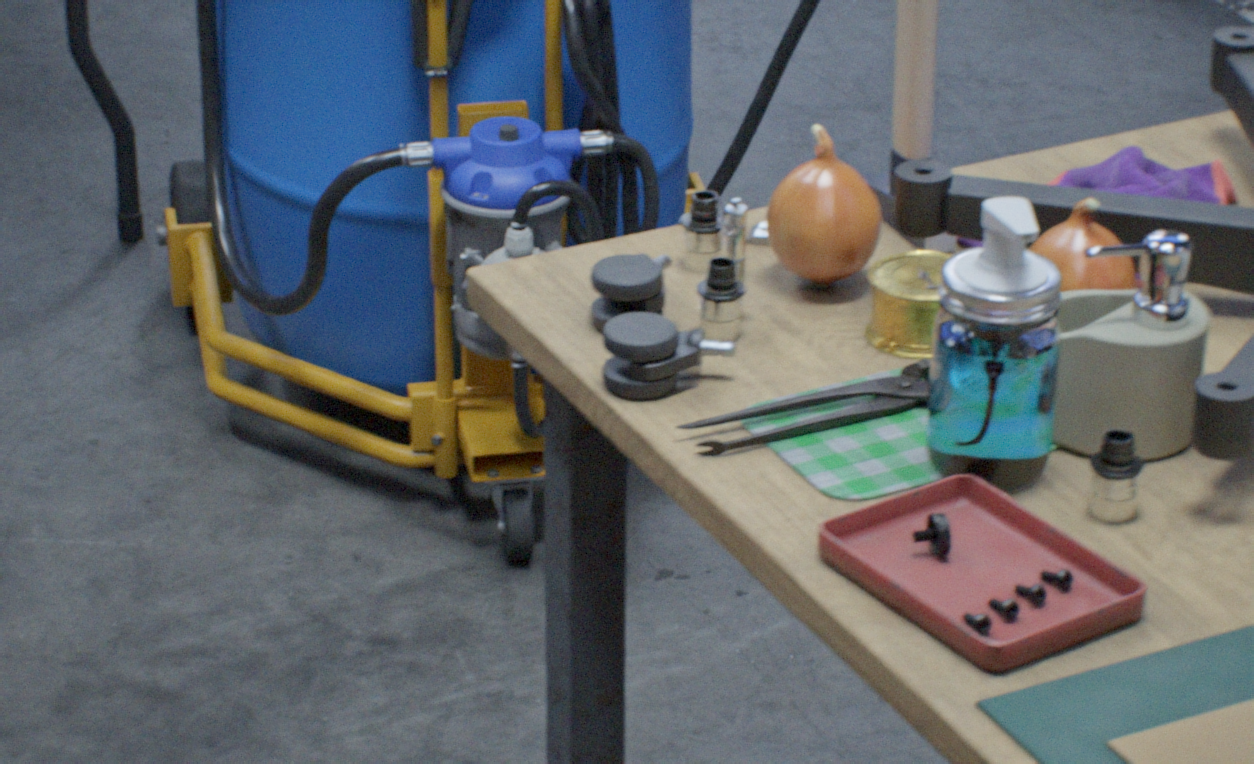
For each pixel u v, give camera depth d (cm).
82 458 398.2
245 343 394.1
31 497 390.3
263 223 388.8
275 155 382.2
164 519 386.0
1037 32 512.4
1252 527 215.5
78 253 445.8
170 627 366.1
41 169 468.7
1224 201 253.8
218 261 421.1
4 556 378.8
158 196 461.1
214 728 349.2
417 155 357.3
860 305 242.5
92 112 485.6
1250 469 222.0
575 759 260.2
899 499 214.5
